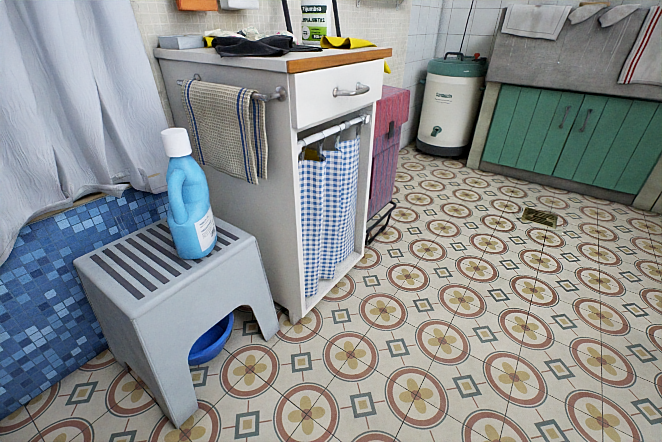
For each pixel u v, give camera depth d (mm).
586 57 1440
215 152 694
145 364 652
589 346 924
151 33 755
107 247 724
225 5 853
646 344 929
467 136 2090
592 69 1446
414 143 2441
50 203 661
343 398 792
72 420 737
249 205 831
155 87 755
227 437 714
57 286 746
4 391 721
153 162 844
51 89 631
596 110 1532
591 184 1676
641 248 1332
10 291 673
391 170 1269
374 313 1025
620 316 1019
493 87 1766
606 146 1569
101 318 750
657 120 1420
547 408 773
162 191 850
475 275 1182
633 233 1427
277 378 835
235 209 881
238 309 1032
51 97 638
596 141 1584
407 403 783
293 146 650
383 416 757
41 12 543
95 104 627
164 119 796
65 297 768
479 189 1787
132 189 819
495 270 1206
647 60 1324
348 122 815
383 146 1153
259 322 875
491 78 1698
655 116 1418
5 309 675
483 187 1809
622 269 1216
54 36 562
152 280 635
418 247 1324
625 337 950
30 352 741
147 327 595
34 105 572
